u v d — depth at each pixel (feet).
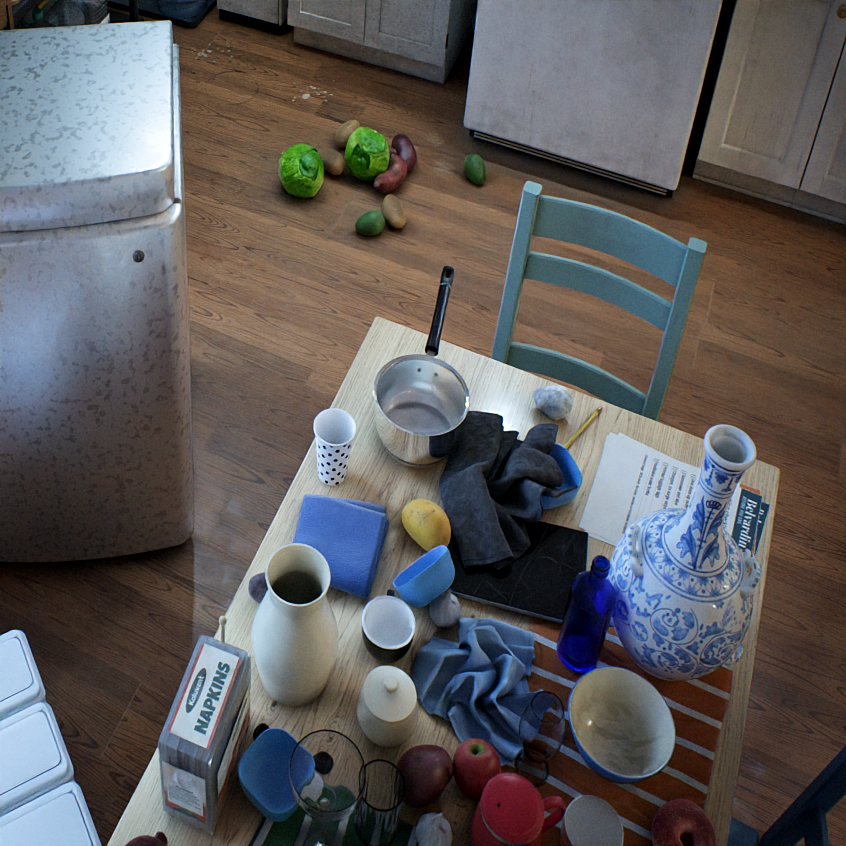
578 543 5.907
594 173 12.333
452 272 6.869
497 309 11.045
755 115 11.353
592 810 4.824
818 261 11.275
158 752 5.295
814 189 11.398
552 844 4.865
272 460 9.896
